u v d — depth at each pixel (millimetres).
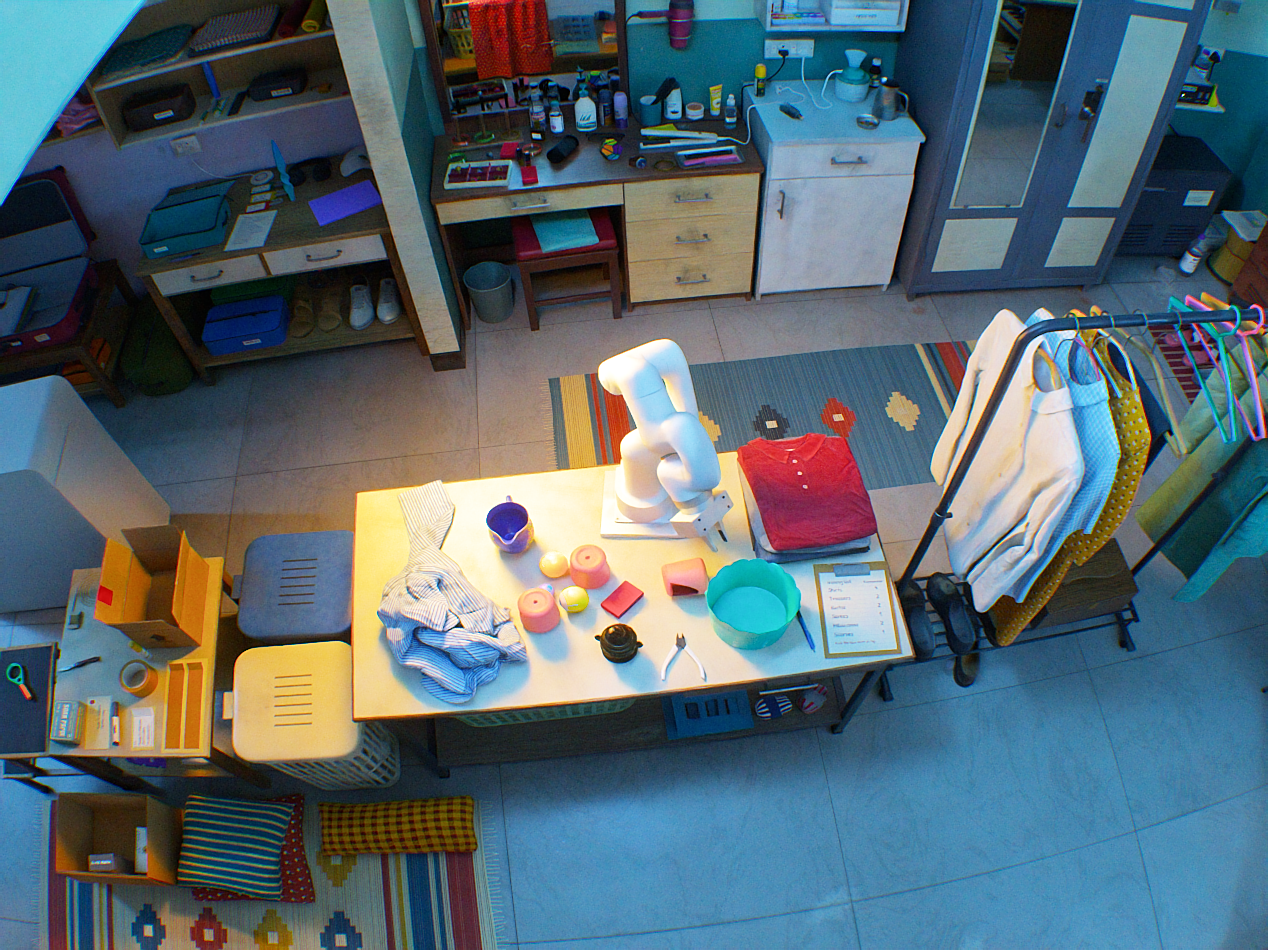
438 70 2862
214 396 3394
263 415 3320
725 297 3572
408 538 2118
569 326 3514
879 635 1915
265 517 3041
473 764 2359
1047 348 1562
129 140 2661
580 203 3011
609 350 3429
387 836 2236
